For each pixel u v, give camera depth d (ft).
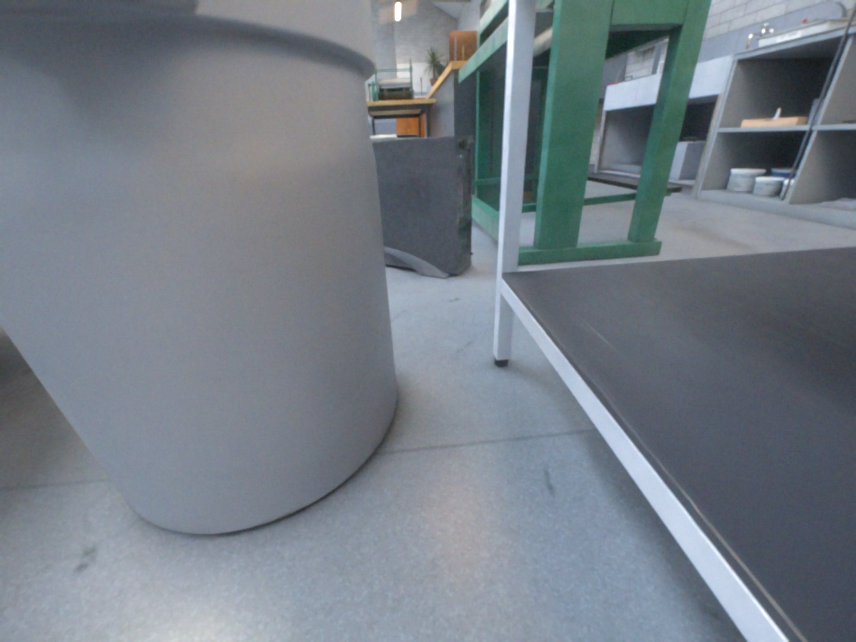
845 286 1.730
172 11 0.735
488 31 5.943
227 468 1.279
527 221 6.610
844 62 5.116
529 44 1.626
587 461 1.723
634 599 1.197
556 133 3.719
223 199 0.941
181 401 1.114
